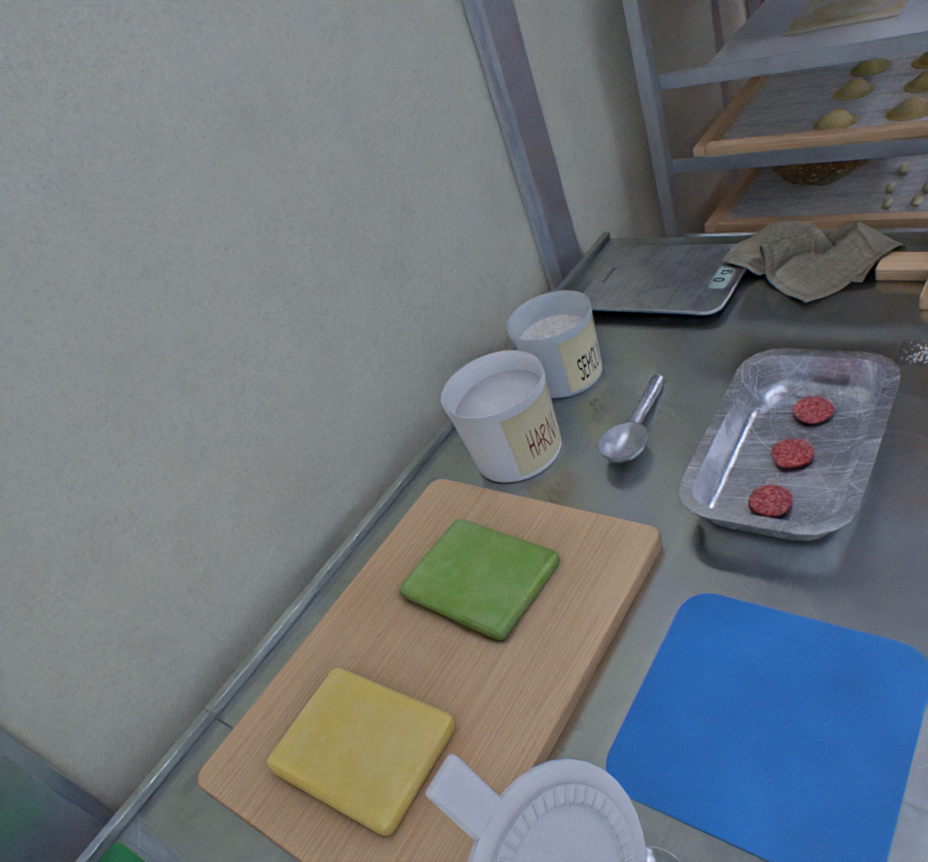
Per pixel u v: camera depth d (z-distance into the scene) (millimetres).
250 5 762
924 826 510
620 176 1390
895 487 717
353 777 637
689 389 921
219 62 745
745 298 1019
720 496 779
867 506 712
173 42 707
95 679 746
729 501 771
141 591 770
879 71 1323
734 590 694
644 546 743
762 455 802
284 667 785
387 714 673
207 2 726
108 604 744
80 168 660
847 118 1220
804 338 919
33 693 701
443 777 434
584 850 481
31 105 623
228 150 768
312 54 828
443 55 985
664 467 838
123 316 711
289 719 733
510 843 447
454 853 585
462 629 743
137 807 734
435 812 614
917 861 497
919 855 499
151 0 685
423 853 593
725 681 631
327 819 642
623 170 1395
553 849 468
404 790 615
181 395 770
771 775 565
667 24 1438
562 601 727
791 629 645
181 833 701
